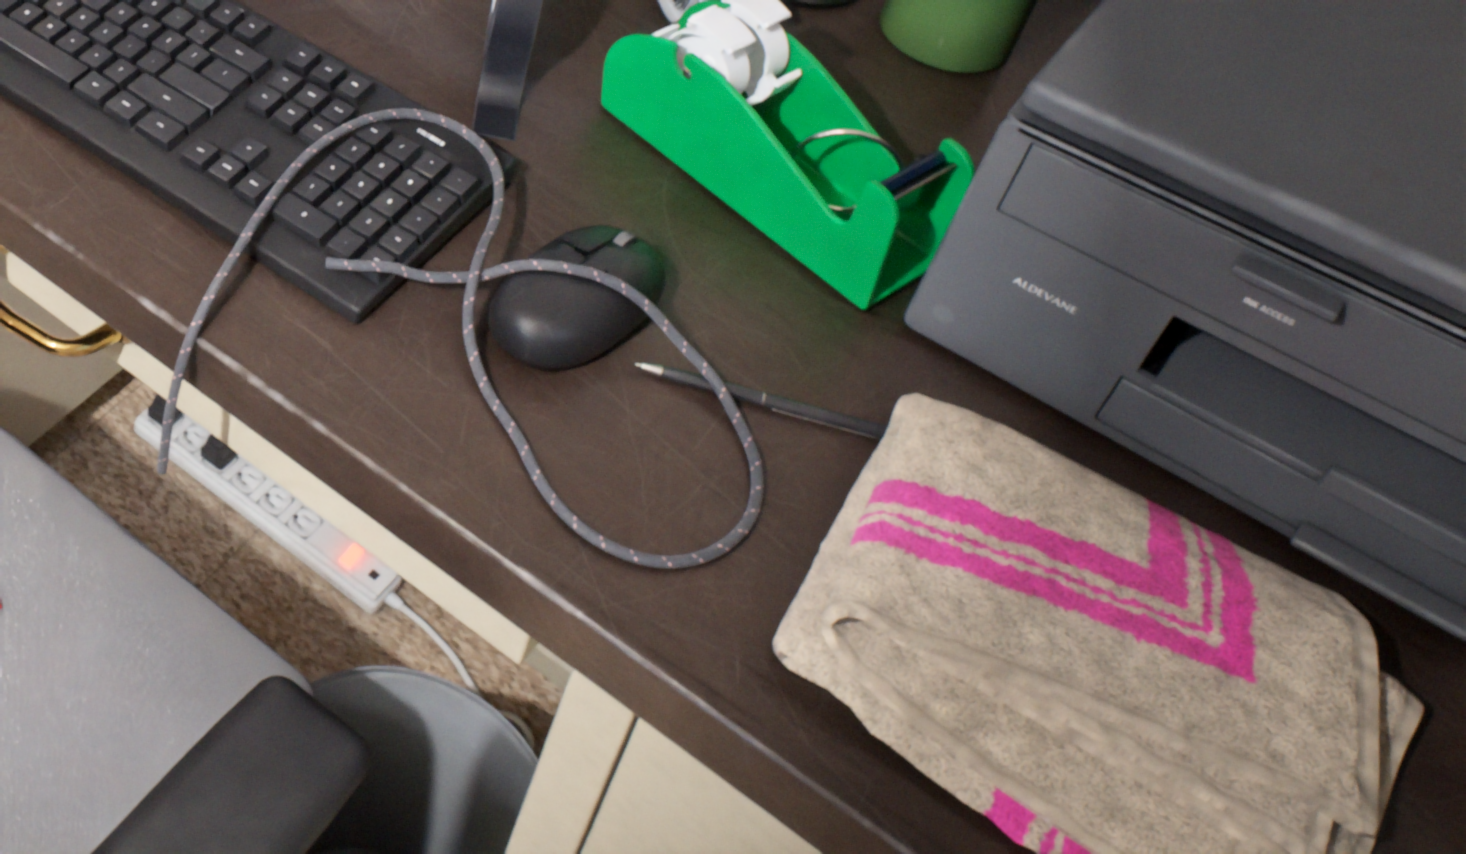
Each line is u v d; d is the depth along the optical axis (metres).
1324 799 0.695
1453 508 0.772
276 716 0.991
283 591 1.862
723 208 0.968
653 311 0.873
